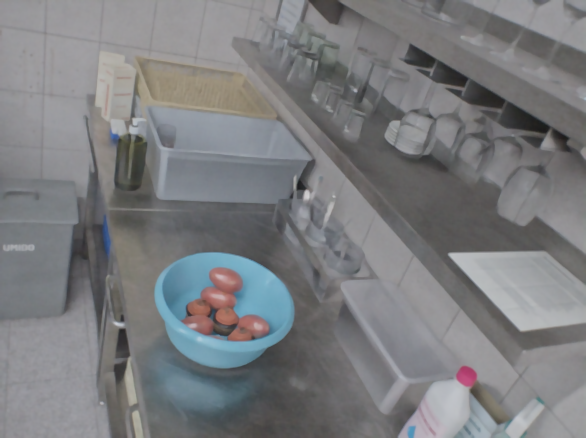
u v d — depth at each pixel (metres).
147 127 1.728
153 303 1.241
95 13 2.004
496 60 0.776
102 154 1.771
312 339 1.291
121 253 1.362
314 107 1.307
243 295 1.294
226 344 1.017
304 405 1.111
